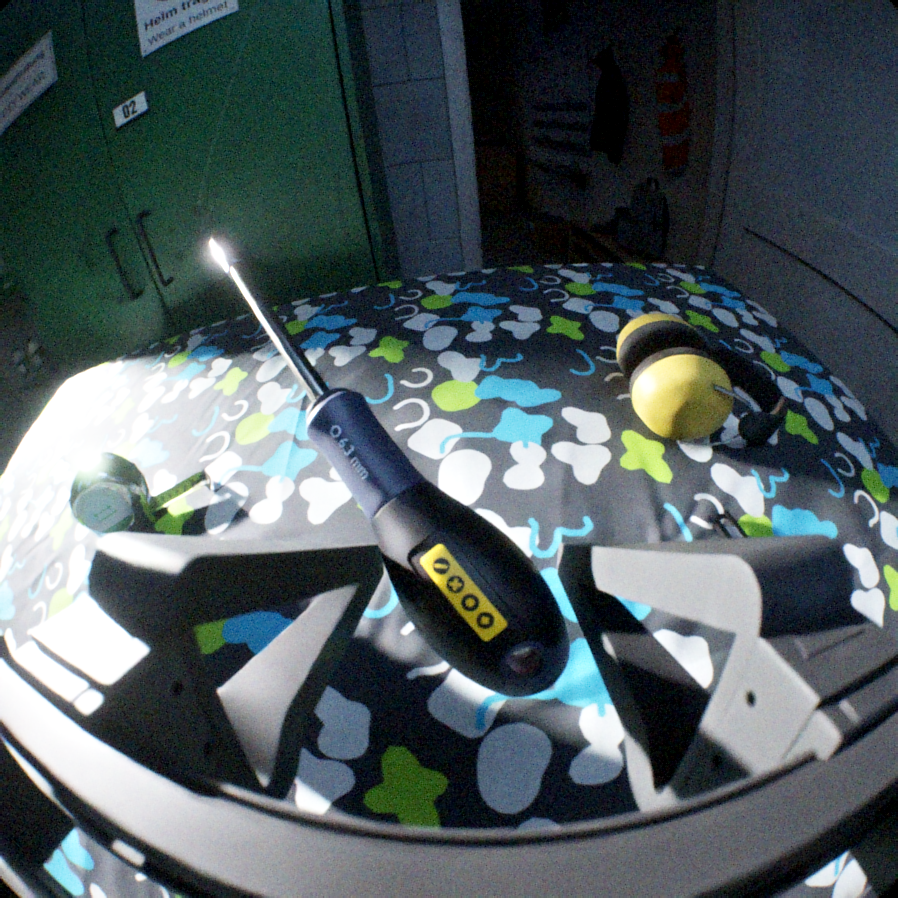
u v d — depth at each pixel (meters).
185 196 0.513
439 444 0.341
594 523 0.271
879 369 0.570
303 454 0.349
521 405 0.366
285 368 0.457
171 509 0.314
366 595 0.097
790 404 0.334
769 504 0.256
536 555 0.259
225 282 0.660
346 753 0.175
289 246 0.634
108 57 0.242
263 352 0.495
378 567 0.107
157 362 0.541
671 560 0.050
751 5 0.342
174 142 0.430
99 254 0.532
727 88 0.697
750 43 0.461
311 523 0.294
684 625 0.207
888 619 0.152
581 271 0.586
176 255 0.592
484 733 0.181
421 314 0.512
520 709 0.189
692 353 0.271
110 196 0.456
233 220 0.573
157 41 0.265
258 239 0.612
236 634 0.230
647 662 0.063
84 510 0.246
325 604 0.085
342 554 0.084
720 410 0.268
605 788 0.146
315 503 0.308
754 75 0.537
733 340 0.426
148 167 0.446
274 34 0.334
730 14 0.448
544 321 0.473
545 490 0.297
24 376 0.986
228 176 0.510
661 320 0.310
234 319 0.599
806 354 0.399
